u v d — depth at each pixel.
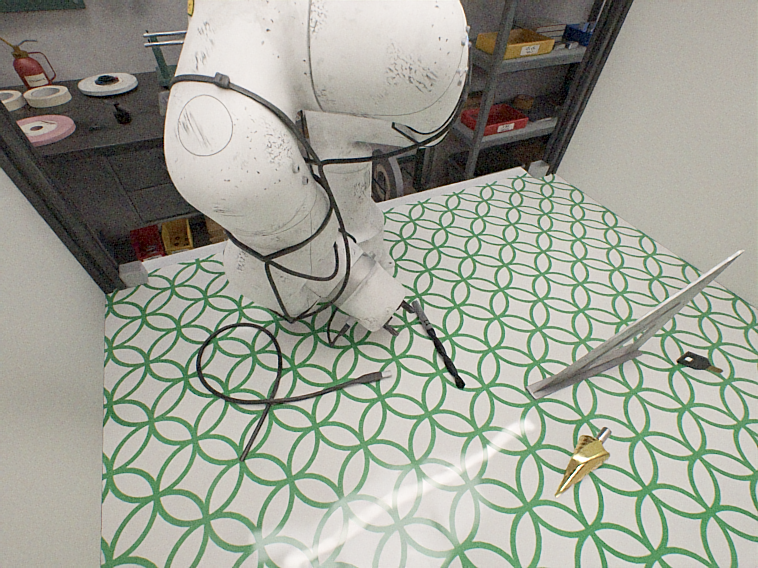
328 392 0.439
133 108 1.154
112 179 1.586
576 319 0.530
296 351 0.479
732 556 0.343
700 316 0.541
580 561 0.337
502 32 1.476
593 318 0.532
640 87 0.604
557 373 0.469
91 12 1.210
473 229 0.665
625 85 0.624
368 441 0.404
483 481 0.380
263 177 0.207
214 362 0.465
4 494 0.251
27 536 0.258
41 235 0.413
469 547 0.342
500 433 0.415
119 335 0.488
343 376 0.457
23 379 0.307
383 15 0.189
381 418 0.422
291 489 0.370
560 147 0.748
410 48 0.194
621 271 0.601
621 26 0.599
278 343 0.487
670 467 0.395
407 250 0.620
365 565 0.330
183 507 0.356
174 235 1.712
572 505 0.368
